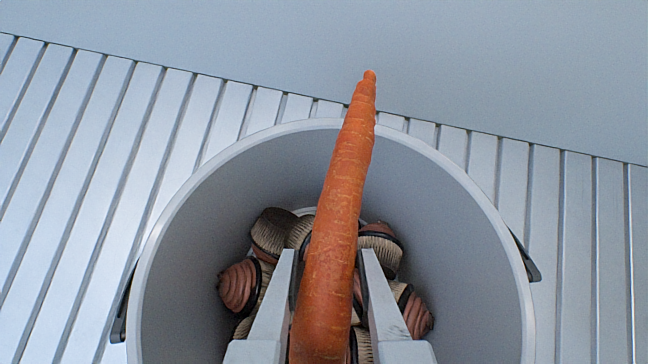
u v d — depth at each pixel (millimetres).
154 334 241
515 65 373
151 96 531
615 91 379
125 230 478
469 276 297
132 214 484
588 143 499
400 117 535
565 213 506
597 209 509
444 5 315
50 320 446
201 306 327
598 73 358
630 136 458
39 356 435
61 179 493
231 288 345
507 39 339
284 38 412
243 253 447
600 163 527
